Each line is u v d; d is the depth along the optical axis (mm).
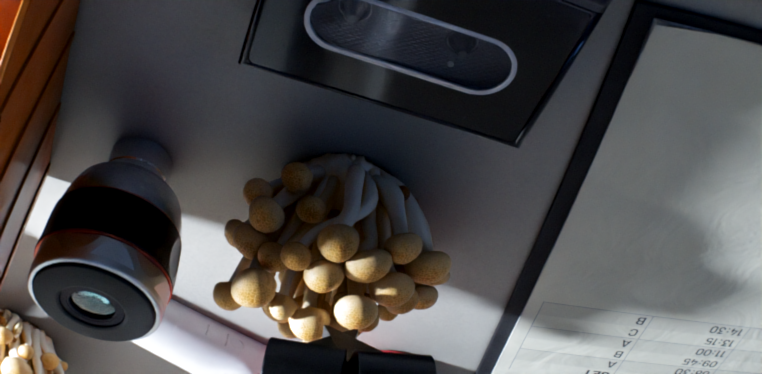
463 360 525
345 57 324
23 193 372
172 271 375
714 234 416
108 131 408
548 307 470
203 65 374
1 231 339
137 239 356
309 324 372
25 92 301
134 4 352
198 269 481
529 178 406
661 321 473
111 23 360
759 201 396
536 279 456
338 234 353
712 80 347
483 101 333
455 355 521
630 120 368
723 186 391
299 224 387
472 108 336
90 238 348
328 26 331
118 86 386
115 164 382
